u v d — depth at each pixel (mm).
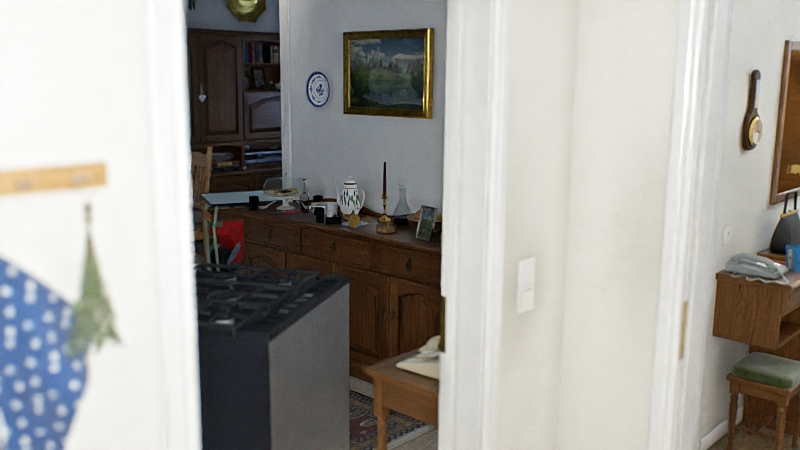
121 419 1487
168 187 1477
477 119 2218
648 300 2424
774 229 4096
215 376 2519
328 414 3015
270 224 4967
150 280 1493
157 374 1531
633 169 2402
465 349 2356
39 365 1316
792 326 3731
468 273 2311
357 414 4092
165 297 1503
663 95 2309
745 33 3463
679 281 2334
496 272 2291
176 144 1481
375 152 4887
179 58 1459
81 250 1386
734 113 3492
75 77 1338
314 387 2852
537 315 2516
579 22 2462
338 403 3122
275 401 2519
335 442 3114
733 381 3671
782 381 3516
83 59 1344
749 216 3801
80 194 1327
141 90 1429
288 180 5470
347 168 5076
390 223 4697
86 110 1360
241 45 8418
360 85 4857
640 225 2410
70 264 1375
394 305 4310
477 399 2350
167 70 1444
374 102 4795
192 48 7993
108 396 1461
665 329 2381
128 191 1436
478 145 2227
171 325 1521
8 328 1294
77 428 1425
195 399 1586
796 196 3977
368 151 4927
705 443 3731
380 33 4678
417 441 3810
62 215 1353
